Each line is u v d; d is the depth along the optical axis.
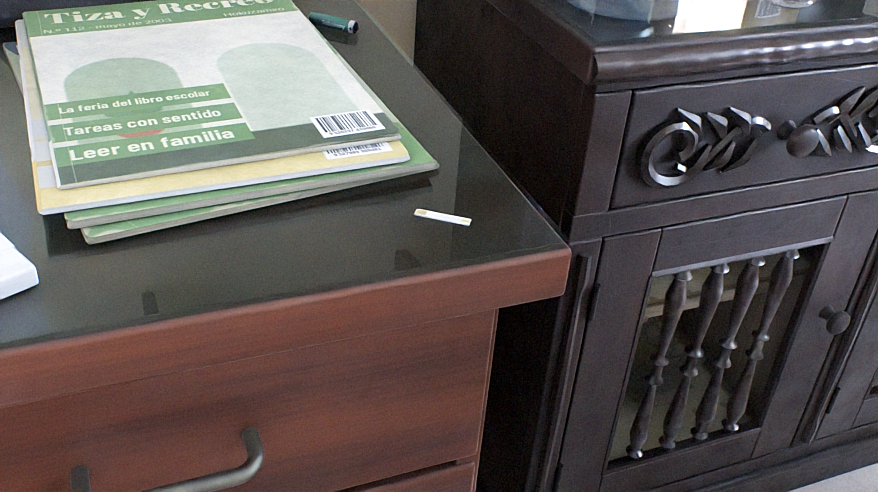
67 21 0.672
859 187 1.017
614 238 0.910
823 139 0.937
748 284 1.039
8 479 0.491
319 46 0.664
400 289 0.484
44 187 0.489
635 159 0.860
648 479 1.187
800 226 1.016
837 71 0.901
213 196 0.505
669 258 0.959
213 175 0.512
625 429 1.311
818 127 0.935
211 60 0.630
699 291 1.112
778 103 0.893
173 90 0.588
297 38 0.673
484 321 0.566
